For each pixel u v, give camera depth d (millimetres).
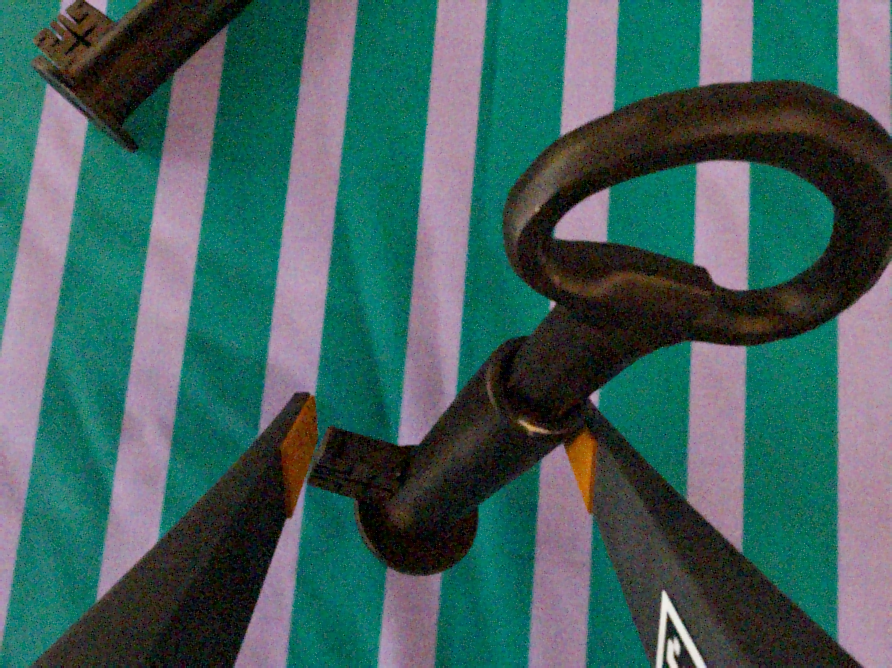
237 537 92
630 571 98
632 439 203
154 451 209
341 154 220
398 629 198
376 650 198
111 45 199
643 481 101
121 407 212
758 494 199
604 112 218
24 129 227
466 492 140
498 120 219
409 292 213
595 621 196
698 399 204
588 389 108
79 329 216
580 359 101
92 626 69
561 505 201
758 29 220
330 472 158
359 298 213
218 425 209
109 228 221
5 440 212
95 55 198
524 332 209
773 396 203
